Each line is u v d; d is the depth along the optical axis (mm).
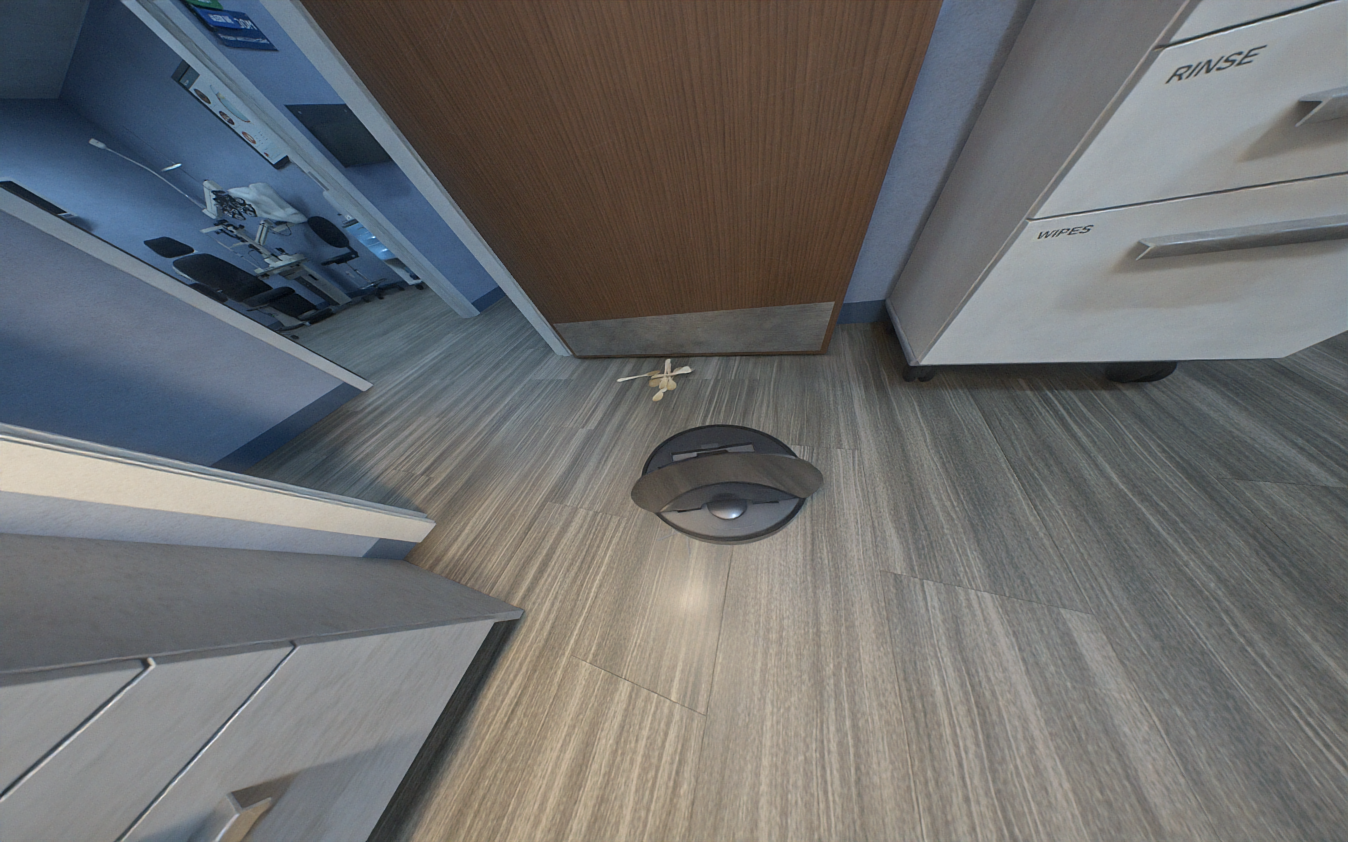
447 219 859
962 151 549
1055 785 312
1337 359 544
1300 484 434
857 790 340
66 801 186
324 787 304
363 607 396
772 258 680
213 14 1123
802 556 526
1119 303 439
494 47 488
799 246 642
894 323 761
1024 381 671
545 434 965
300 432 1451
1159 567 409
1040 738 335
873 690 392
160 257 3530
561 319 1076
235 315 1236
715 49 430
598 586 575
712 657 456
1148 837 282
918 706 373
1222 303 410
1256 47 247
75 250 952
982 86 511
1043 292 449
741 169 548
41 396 929
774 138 499
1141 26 275
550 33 458
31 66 2552
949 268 550
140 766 208
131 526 415
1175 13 250
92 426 1004
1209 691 330
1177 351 481
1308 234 318
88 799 192
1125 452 519
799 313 792
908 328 695
